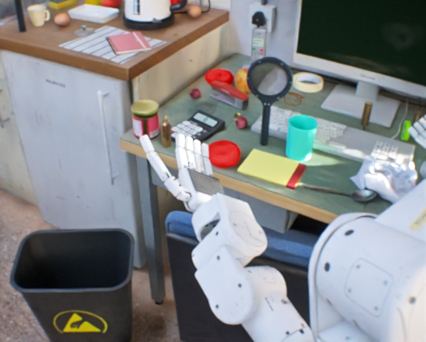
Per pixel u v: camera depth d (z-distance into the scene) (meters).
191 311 1.014
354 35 1.349
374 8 1.275
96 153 1.578
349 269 0.411
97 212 1.770
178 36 1.480
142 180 1.393
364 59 1.374
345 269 0.415
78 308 1.399
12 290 1.780
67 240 1.537
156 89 1.445
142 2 1.475
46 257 1.569
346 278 0.411
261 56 1.543
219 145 1.210
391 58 1.329
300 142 1.180
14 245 1.976
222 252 0.685
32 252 1.520
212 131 1.307
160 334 1.647
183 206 1.885
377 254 0.394
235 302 0.662
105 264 1.607
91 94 1.434
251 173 1.164
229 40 1.790
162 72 1.443
